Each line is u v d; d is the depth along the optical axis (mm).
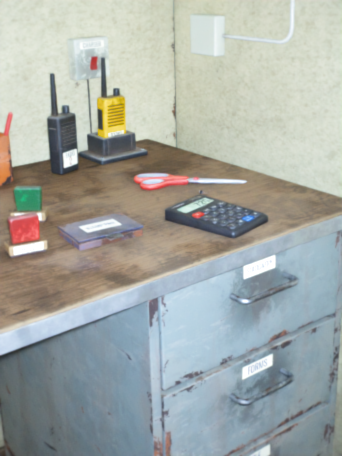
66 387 1340
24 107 1535
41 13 1504
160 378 1106
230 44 1581
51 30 1528
